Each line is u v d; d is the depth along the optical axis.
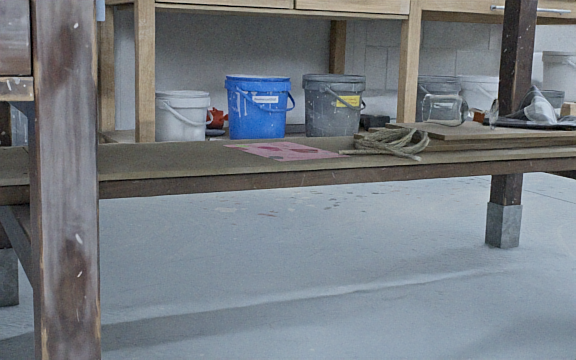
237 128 3.129
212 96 3.641
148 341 1.497
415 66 3.263
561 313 1.728
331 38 3.809
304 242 2.269
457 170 1.612
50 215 0.847
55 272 0.861
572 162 1.754
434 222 2.577
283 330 1.576
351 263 2.069
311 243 2.260
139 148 1.577
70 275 0.869
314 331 1.576
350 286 1.873
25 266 1.076
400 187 3.186
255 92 3.066
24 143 2.919
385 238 2.345
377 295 1.813
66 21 0.819
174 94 2.953
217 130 3.400
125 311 1.656
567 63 4.167
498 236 2.273
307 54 3.823
